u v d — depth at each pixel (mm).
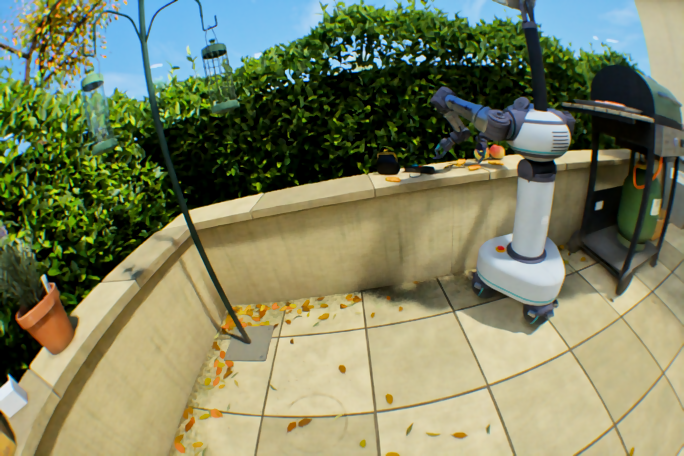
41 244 553
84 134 885
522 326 847
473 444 508
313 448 613
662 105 328
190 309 1015
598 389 437
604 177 1015
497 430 519
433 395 715
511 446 449
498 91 1256
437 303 1118
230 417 735
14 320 333
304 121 1273
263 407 778
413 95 1287
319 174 1525
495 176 1023
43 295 400
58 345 354
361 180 1193
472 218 1146
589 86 1068
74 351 373
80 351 391
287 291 1327
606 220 1005
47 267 618
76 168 840
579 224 1158
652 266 692
